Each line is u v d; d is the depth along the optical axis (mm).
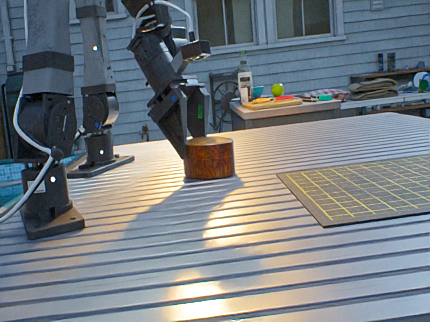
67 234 628
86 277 475
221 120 6013
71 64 715
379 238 485
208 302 391
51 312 406
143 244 553
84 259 526
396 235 487
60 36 698
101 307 405
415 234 484
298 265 444
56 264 521
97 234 622
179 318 370
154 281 446
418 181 670
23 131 694
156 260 498
